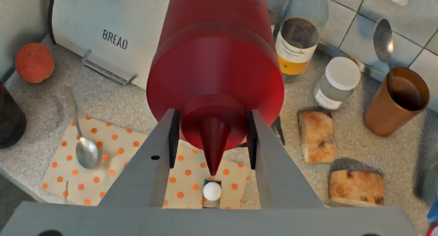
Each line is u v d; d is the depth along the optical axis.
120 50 0.750
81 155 0.724
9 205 1.491
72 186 0.701
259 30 0.223
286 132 0.789
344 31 0.806
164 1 0.713
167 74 0.206
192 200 0.709
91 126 0.757
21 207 0.086
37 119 0.759
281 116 0.804
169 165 0.180
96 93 0.796
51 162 0.718
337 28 0.810
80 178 0.709
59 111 0.771
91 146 0.732
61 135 0.749
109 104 0.787
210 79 0.199
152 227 0.083
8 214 1.474
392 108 0.700
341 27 0.801
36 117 0.761
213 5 0.227
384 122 0.748
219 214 0.088
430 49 0.718
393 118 0.720
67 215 0.085
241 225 0.085
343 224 0.085
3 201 1.495
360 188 0.703
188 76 0.201
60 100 0.782
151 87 0.216
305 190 0.131
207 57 0.198
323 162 0.753
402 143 0.798
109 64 0.789
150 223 0.084
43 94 0.785
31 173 0.709
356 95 0.842
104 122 0.763
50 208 0.087
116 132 0.756
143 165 0.145
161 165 0.151
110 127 0.760
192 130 0.205
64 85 0.799
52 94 0.787
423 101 0.717
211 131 0.195
